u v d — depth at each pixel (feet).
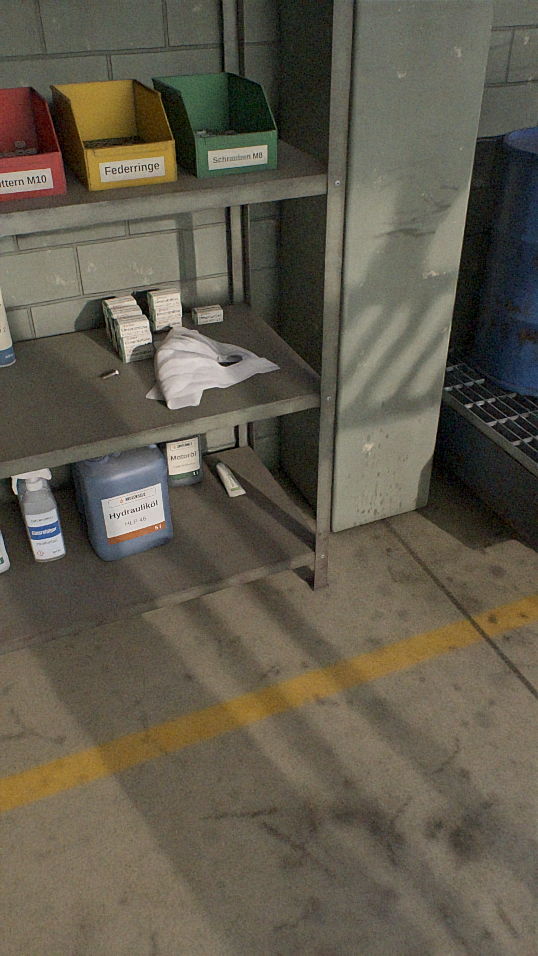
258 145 4.400
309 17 5.094
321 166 4.568
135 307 5.696
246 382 5.373
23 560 6.014
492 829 4.625
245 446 7.299
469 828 4.631
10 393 5.270
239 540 6.191
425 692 5.449
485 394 6.955
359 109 4.882
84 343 5.889
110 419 4.985
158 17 5.194
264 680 5.545
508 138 6.366
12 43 4.947
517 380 6.828
